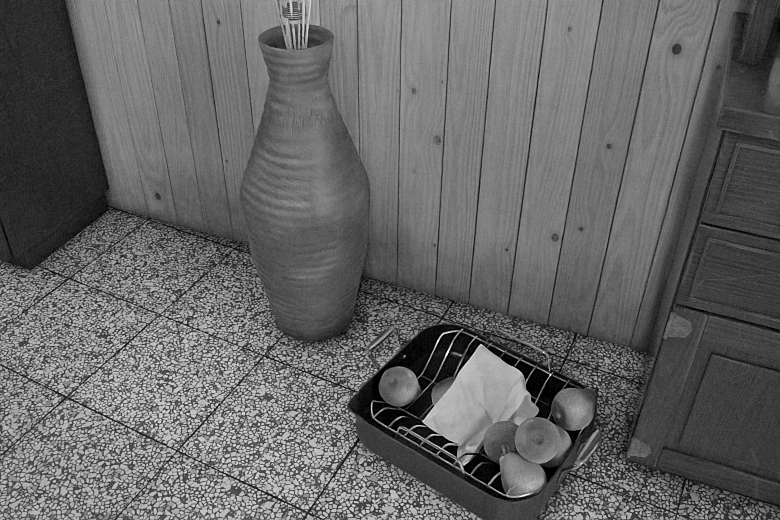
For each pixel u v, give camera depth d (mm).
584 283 1651
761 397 1166
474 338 1586
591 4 1317
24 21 1693
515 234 1652
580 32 1352
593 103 1416
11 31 1666
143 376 1621
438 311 1799
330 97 1430
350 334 1733
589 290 1656
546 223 1606
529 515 1306
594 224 1559
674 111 1361
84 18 1804
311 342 1711
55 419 1520
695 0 1243
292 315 1644
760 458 1234
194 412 1540
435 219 1717
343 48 1566
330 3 1519
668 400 1242
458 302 1826
